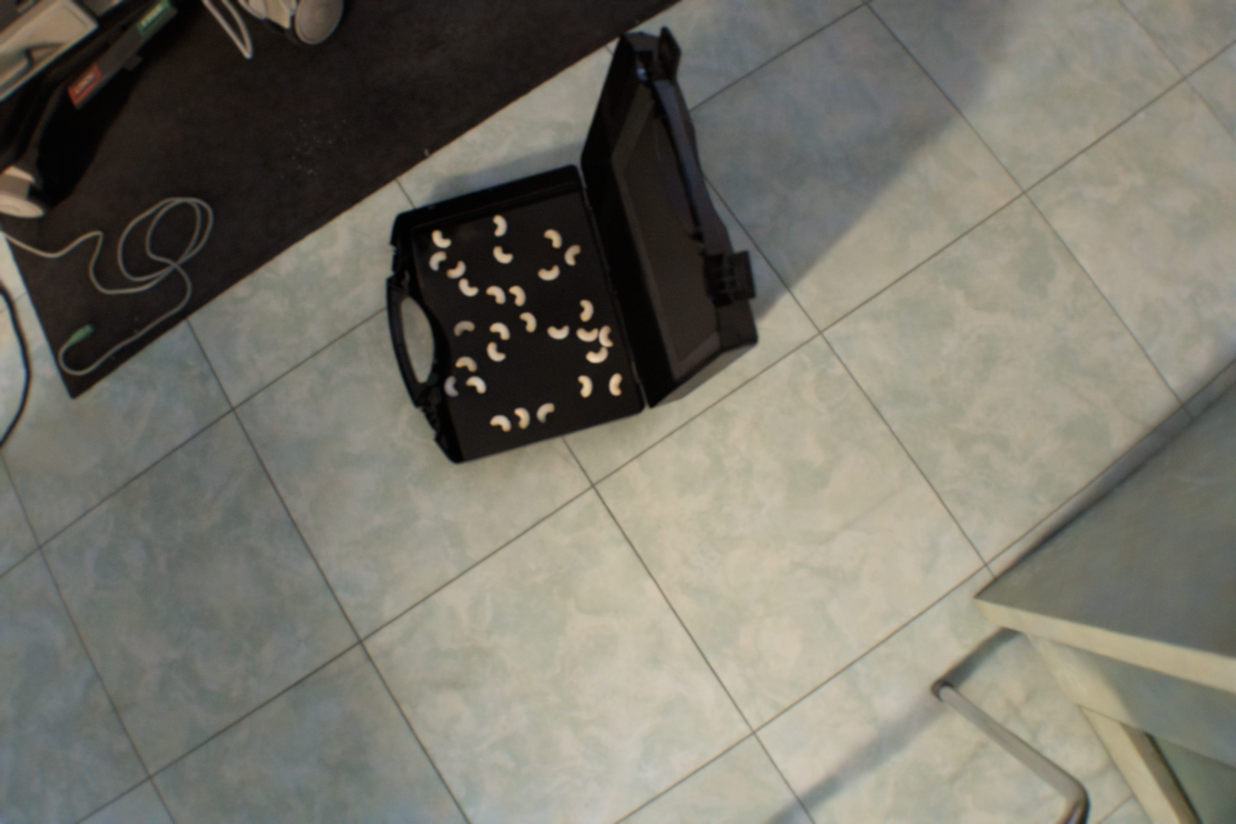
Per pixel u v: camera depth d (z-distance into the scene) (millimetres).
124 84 1181
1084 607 736
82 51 970
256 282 1108
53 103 1186
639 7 1145
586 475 1031
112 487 1066
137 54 969
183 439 1072
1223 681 517
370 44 1162
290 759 985
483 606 1007
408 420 1058
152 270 1117
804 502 1007
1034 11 1116
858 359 1036
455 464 1043
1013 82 1096
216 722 999
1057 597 801
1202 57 1089
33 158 1059
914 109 1096
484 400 1054
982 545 983
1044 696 944
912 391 1024
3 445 1089
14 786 995
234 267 1109
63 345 1105
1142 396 1003
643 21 1143
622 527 1015
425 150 1125
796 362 1040
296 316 1094
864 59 1115
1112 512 907
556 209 1097
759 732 959
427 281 1089
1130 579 719
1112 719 858
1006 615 888
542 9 1155
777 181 1088
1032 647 956
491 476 1037
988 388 1019
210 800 980
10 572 1052
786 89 1113
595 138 1000
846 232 1069
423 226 1104
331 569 1027
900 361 1032
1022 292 1039
